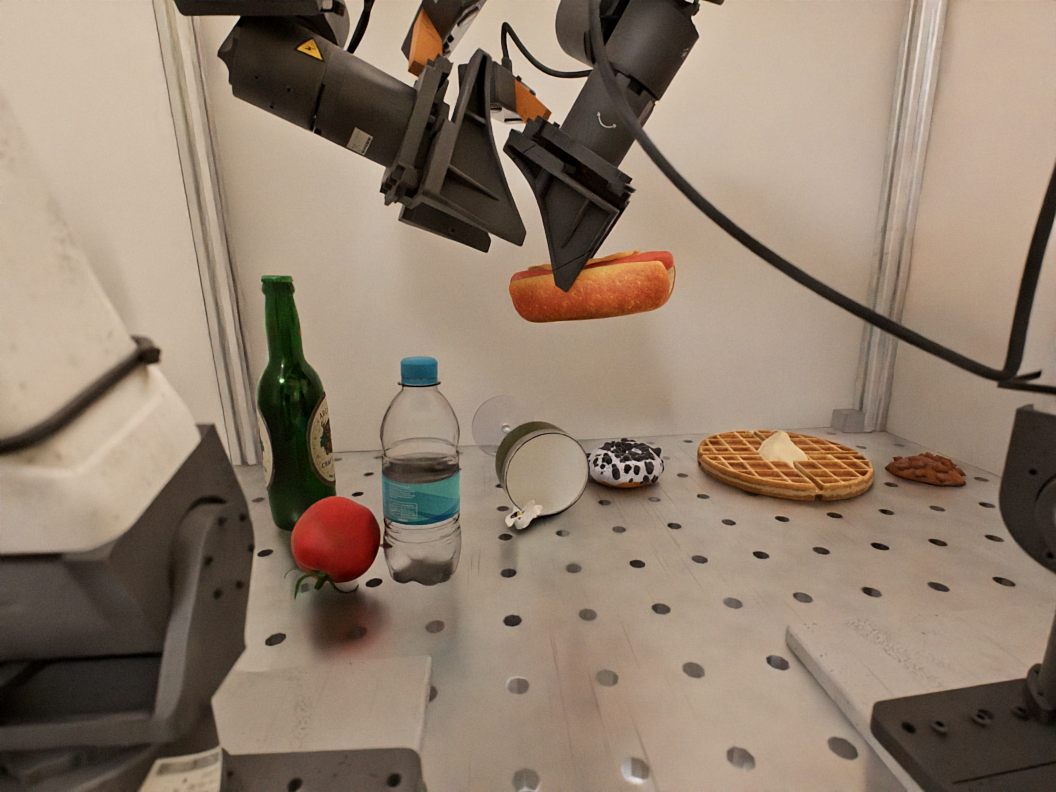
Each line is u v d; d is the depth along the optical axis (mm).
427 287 623
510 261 624
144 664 179
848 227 651
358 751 220
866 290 673
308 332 623
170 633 158
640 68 367
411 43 393
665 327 661
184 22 513
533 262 627
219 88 555
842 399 707
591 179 421
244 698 261
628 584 370
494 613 342
